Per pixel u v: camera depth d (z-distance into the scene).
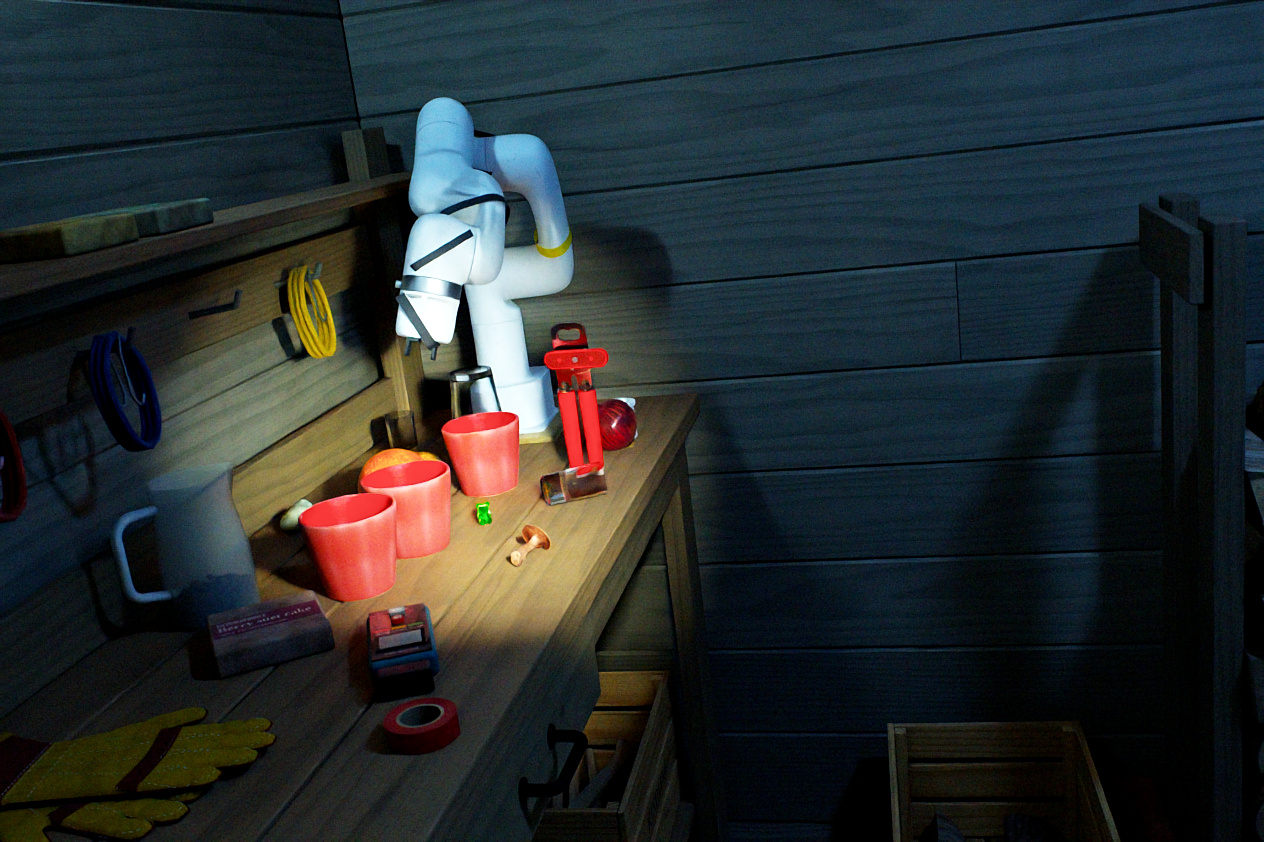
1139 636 2.069
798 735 2.265
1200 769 1.768
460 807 0.952
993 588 2.103
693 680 2.108
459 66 2.063
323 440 1.824
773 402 2.100
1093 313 1.943
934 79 1.901
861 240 1.993
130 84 1.506
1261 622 1.631
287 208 1.496
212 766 1.002
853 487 2.110
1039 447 2.020
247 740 1.033
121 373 1.372
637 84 2.009
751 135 1.987
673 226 2.056
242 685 1.177
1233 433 1.558
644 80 2.004
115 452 1.436
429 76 2.080
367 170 1.988
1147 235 1.769
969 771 2.138
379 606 1.328
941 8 1.872
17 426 1.282
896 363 2.035
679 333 2.104
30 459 1.298
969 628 2.132
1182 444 1.818
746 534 2.178
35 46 1.345
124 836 0.931
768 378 2.095
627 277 2.098
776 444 2.120
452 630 1.242
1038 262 1.941
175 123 1.594
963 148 1.919
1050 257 1.935
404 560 1.458
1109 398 1.973
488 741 1.019
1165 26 1.810
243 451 1.704
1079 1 1.827
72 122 1.397
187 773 0.989
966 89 1.895
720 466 2.154
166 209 1.270
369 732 1.054
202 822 0.946
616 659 2.305
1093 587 2.064
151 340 1.429
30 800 0.985
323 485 1.813
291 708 1.117
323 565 1.336
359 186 1.782
